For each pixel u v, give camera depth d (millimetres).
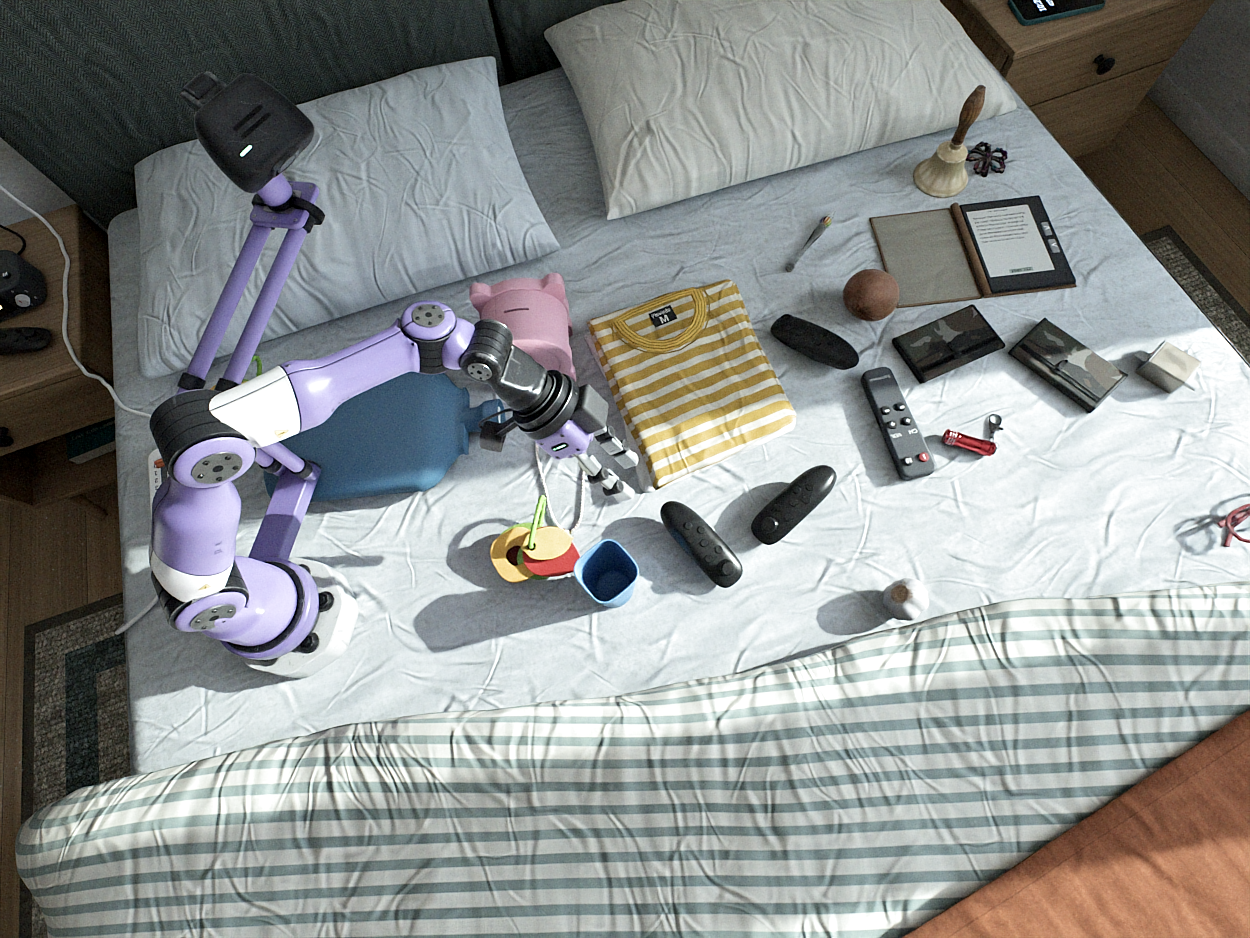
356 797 717
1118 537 819
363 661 847
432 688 826
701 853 676
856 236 1018
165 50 1023
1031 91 1280
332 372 542
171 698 851
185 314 957
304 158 993
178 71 1054
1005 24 1199
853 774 677
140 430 1007
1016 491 852
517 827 691
